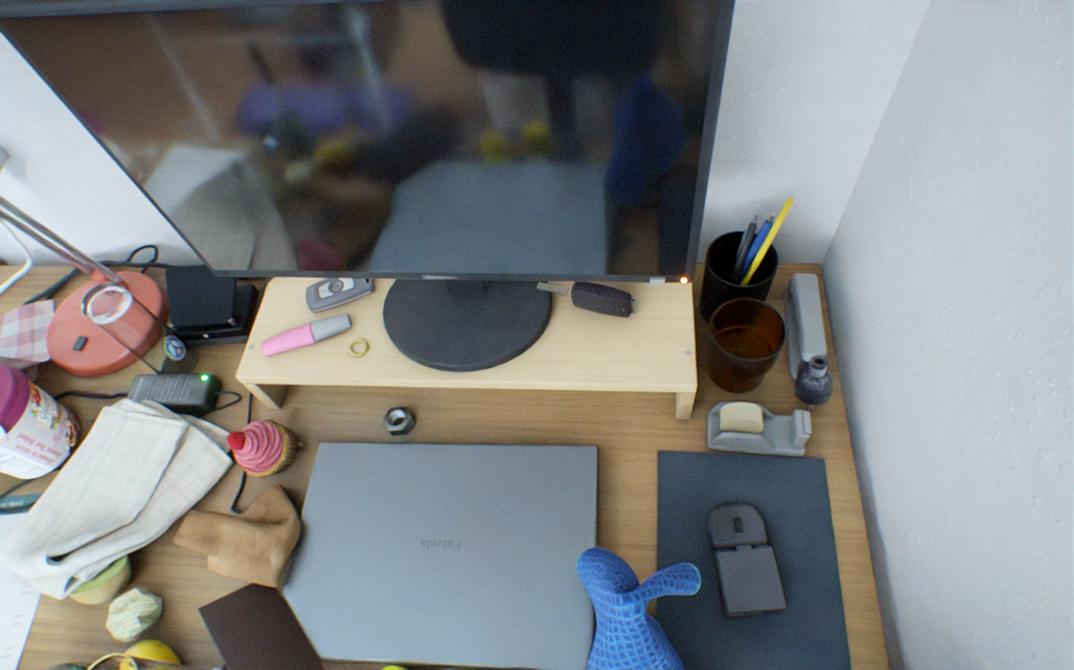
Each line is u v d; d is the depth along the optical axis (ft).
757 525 2.165
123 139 1.728
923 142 1.956
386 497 2.335
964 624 1.688
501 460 2.363
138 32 1.442
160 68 1.520
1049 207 1.363
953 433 1.756
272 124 1.636
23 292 3.154
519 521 2.242
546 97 1.491
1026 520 1.430
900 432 2.098
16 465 2.495
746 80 2.194
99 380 2.840
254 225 1.990
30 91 2.462
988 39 1.604
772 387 2.503
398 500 2.325
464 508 2.286
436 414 2.589
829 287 2.862
